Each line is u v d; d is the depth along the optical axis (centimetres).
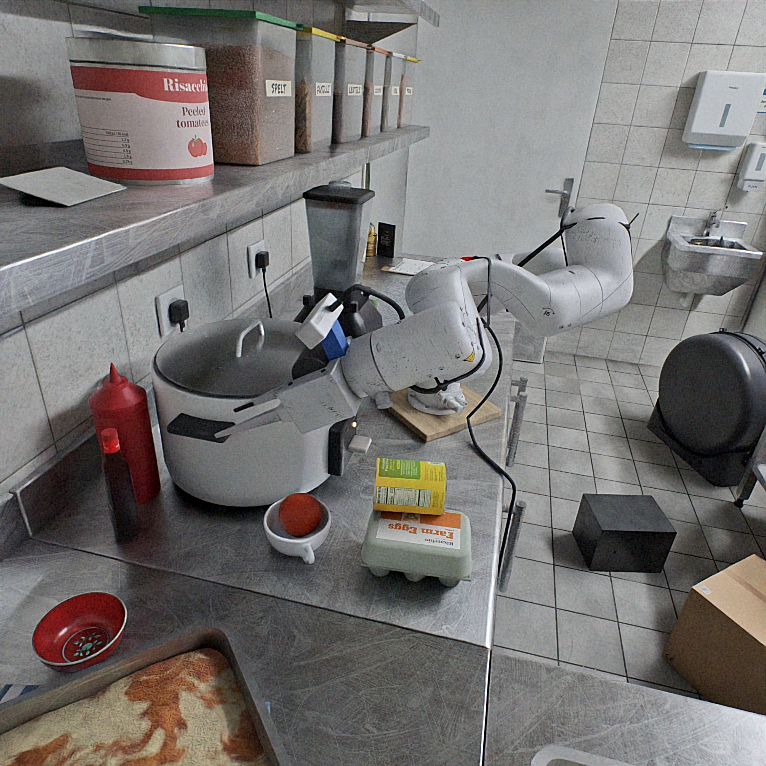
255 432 82.1
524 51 282.6
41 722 55.4
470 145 307.4
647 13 284.5
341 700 63.8
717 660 156.4
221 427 79.3
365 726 61.4
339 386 61.7
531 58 283.3
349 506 93.0
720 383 244.5
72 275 45.0
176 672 60.3
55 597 73.9
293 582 78.3
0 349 75.0
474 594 78.3
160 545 83.0
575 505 235.5
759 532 227.1
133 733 54.2
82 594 69.3
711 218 312.9
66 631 68.1
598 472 257.2
